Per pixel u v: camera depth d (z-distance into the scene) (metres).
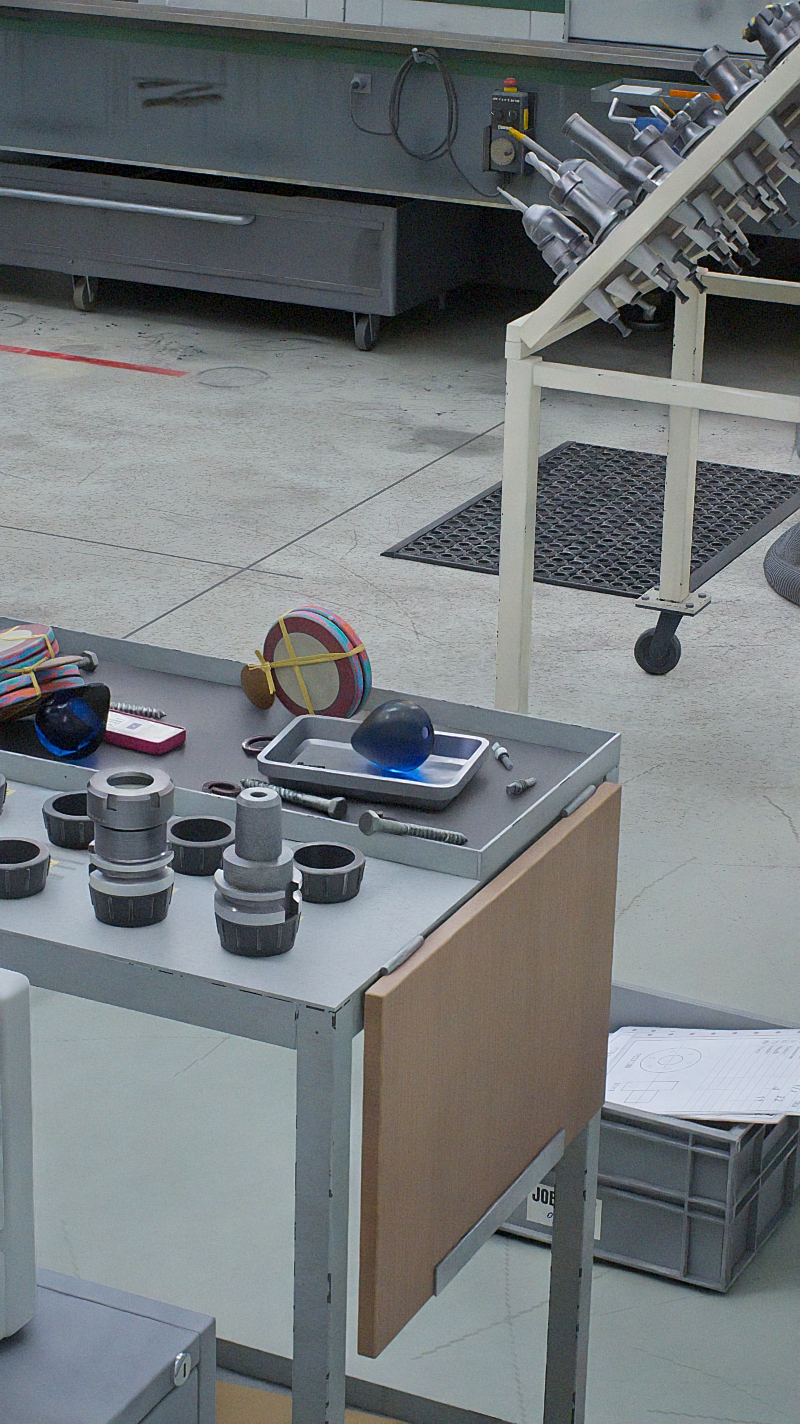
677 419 5.048
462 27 6.736
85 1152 3.613
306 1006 2.111
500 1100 2.377
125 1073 3.803
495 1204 2.400
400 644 5.330
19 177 7.505
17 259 7.581
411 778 2.483
